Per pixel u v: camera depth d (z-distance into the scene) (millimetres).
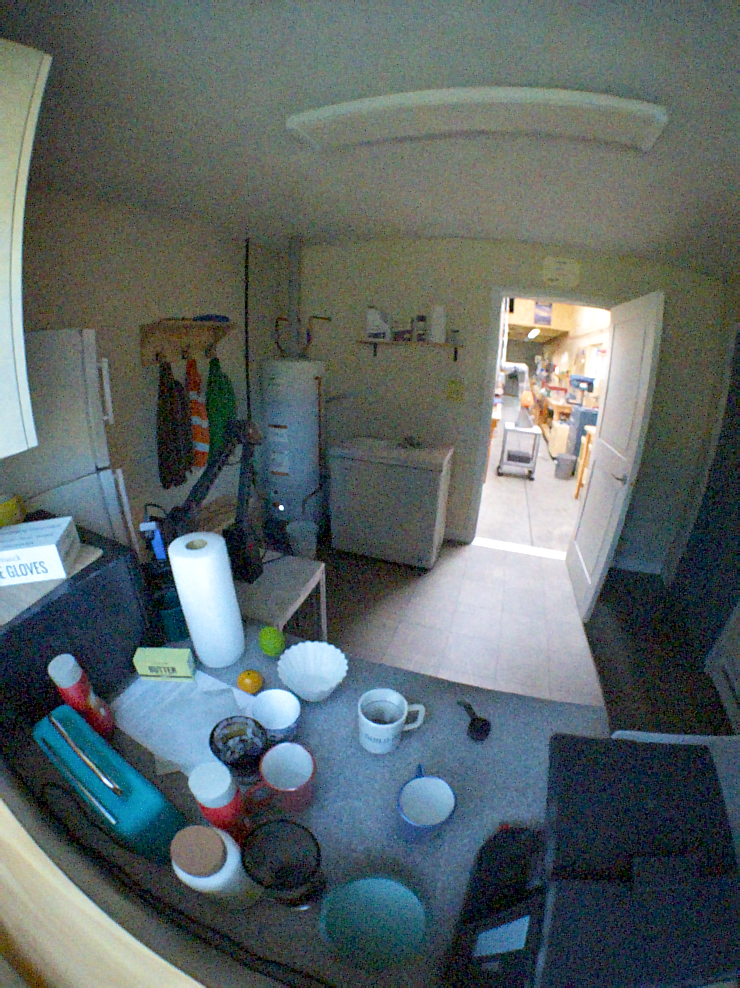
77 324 1435
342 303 2813
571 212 1501
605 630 2043
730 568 1616
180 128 865
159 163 1087
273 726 595
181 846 255
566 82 562
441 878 351
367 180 1468
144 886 294
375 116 829
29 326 1198
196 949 184
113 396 1755
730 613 1515
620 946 93
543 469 5282
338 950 210
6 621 411
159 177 1214
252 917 287
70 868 169
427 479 2468
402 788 420
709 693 1414
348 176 1425
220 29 430
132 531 1242
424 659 1917
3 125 219
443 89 701
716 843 140
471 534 3109
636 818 189
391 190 1580
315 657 732
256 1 355
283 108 842
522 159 1085
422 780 439
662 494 2397
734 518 1653
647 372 1550
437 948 253
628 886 132
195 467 2367
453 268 2423
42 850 153
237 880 261
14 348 395
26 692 424
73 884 138
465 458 2919
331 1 378
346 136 961
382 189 1572
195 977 106
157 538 787
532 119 725
